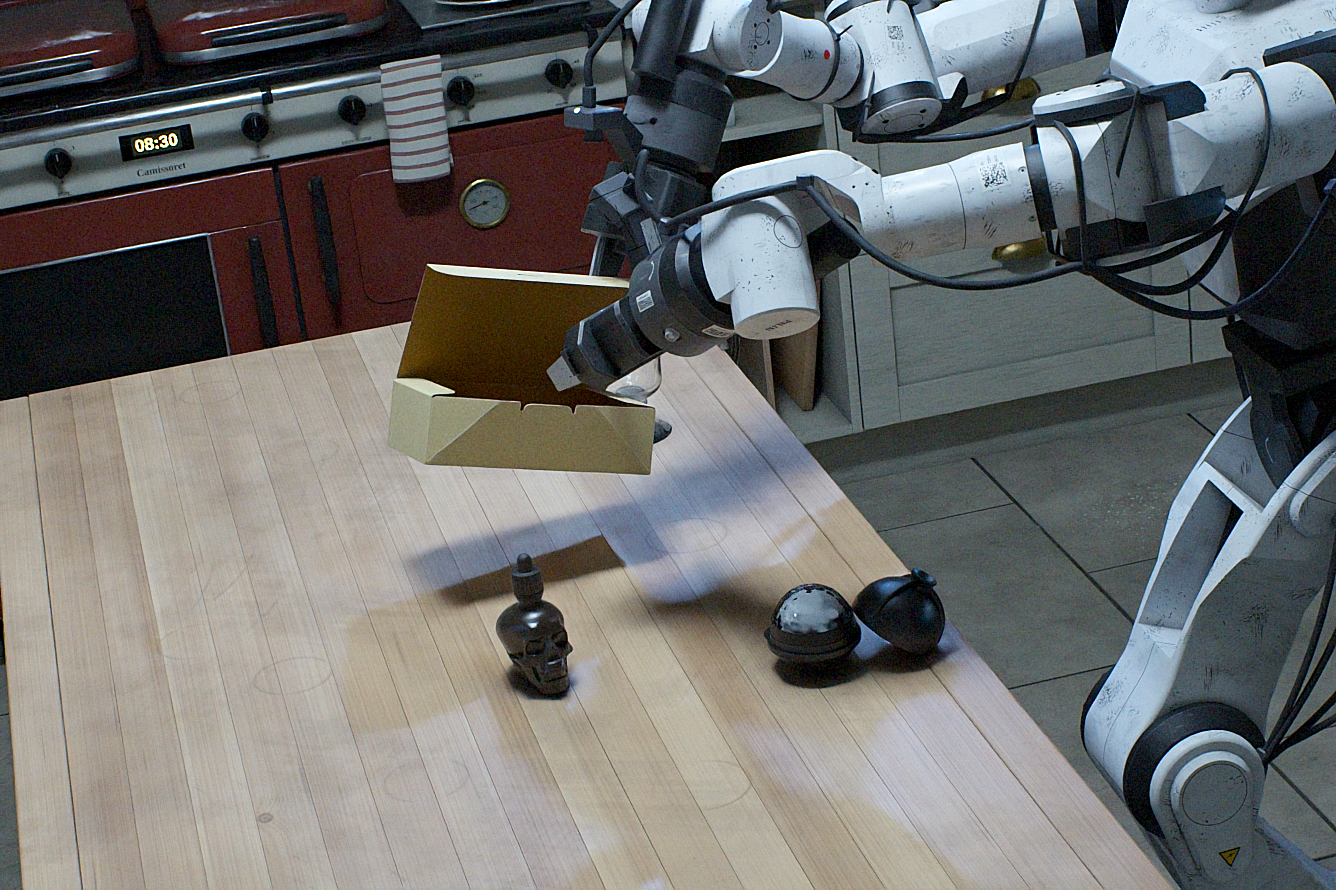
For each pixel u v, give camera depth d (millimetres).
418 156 4124
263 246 4195
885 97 2505
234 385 2878
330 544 2470
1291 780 3653
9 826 3934
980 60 2539
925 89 2512
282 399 2823
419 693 2181
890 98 2503
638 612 2272
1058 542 4412
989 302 4589
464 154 4220
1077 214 2004
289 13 4192
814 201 2083
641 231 2142
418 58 4087
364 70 4074
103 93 4101
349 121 4151
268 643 2297
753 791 1980
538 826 1969
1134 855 1842
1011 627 4159
